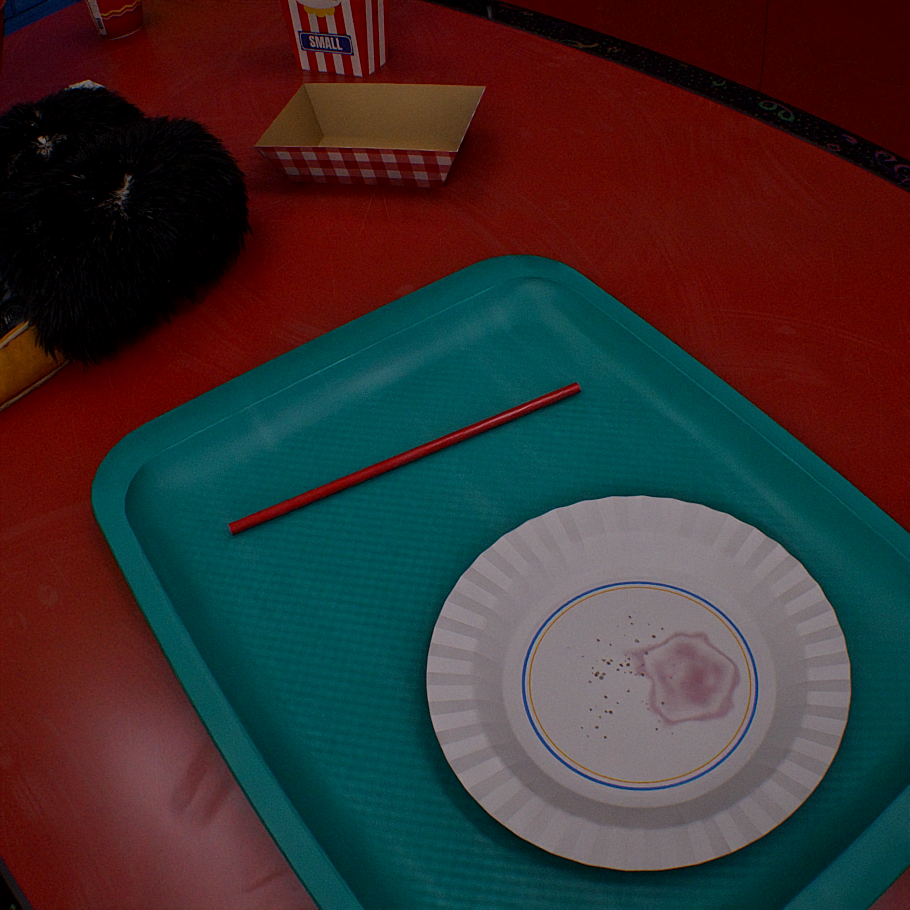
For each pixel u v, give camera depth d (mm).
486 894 310
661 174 646
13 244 493
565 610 396
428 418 484
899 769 319
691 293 548
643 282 558
